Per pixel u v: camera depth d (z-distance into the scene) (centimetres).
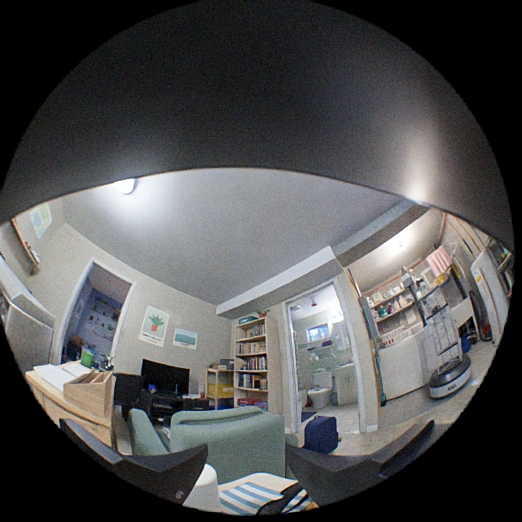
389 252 182.4
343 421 89.4
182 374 158.4
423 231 144.2
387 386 101.0
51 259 78.5
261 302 236.1
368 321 136.6
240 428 32.0
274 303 240.6
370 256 188.5
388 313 213.0
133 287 187.6
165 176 105.0
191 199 124.7
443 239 131.1
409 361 97.7
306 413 156.9
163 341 182.2
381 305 220.8
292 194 124.0
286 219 144.2
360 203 125.6
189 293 256.5
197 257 183.5
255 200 128.7
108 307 296.0
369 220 140.5
